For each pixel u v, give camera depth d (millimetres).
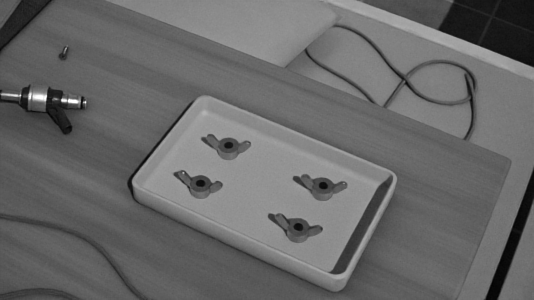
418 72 1287
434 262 533
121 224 539
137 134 591
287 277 520
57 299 498
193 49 654
